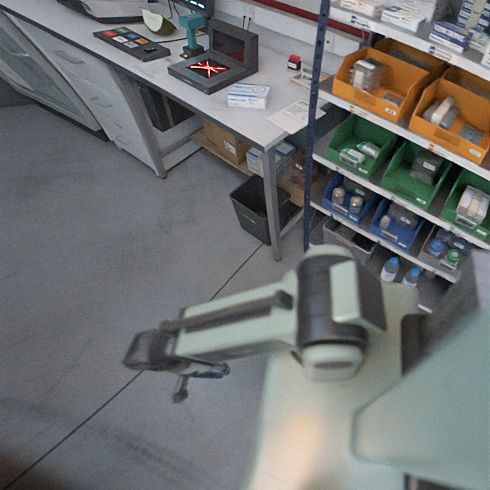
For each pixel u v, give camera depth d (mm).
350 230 1809
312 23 1368
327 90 1059
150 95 1377
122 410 1048
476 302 371
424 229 1554
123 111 1451
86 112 1631
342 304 389
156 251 1494
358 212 1478
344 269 420
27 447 963
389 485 388
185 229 1644
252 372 1283
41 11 1233
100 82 1356
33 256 1306
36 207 1454
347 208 1405
